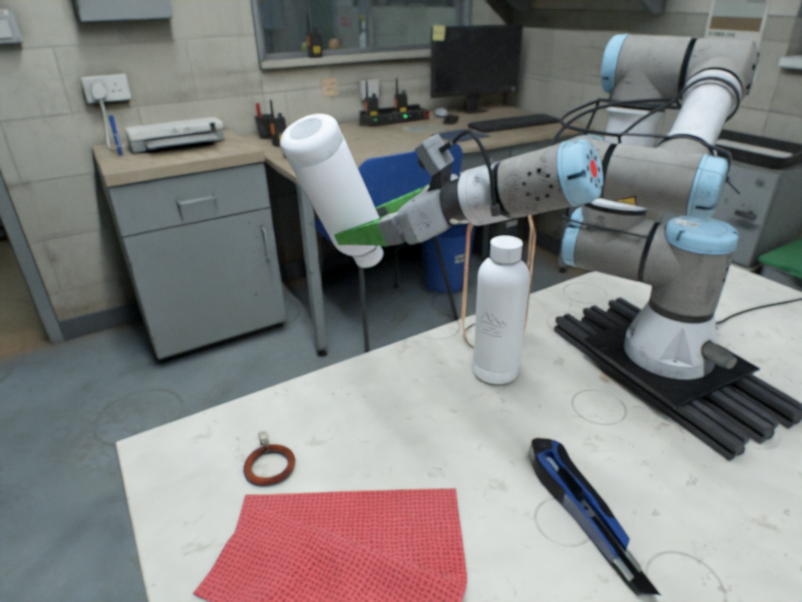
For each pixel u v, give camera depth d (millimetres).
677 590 519
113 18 1795
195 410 1854
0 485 1564
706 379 749
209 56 2087
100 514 1476
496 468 660
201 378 2011
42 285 2099
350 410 756
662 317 745
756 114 1879
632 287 1064
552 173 512
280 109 2322
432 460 673
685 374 747
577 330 874
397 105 2462
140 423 1798
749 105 1890
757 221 1684
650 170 541
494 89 2660
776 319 954
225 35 2086
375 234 629
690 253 686
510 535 577
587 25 2367
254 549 551
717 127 577
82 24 1830
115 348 2188
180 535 579
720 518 591
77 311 2217
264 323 2201
